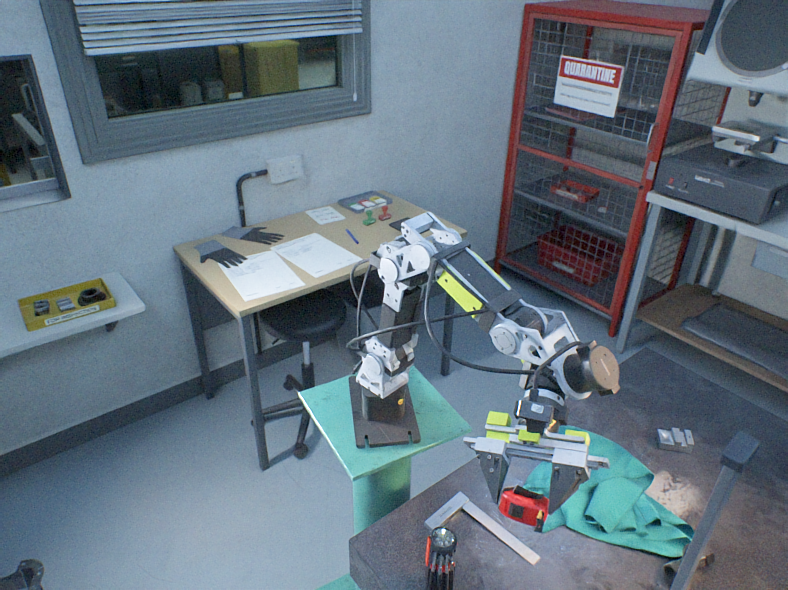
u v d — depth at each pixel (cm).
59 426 226.9
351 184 266.9
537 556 95.9
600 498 103.5
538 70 313.8
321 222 242.6
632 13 253.1
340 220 244.9
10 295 196.4
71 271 205.6
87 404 230.4
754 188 219.0
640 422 123.6
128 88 587.4
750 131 234.0
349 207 253.2
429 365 283.6
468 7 266.8
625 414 125.6
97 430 237.7
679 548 97.6
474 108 295.7
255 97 228.2
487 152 315.5
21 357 207.1
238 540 199.7
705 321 283.7
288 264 211.3
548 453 80.5
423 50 261.0
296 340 210.9
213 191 226.4
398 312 102.9
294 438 240.7
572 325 315.5
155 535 200.7
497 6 277.3
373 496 128.0
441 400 126.3
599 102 270.8
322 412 122.5
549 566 94.7
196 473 224.1
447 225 242.7
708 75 222.8
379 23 241.4
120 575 188.0
